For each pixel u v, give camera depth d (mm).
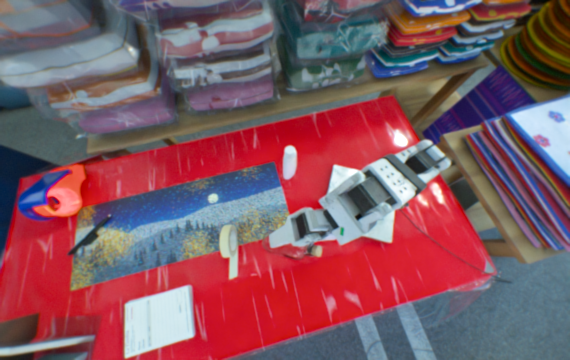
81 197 516
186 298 420
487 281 1084
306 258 463
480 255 460
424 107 885
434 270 450
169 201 516
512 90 621
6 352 288
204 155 565
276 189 523
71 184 498
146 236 485
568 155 386
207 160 559
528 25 583
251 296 437
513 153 435
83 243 470
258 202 511
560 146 394
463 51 596
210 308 430
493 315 1028
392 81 626
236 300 435
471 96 740
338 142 573
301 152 563
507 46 650
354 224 195
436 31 515
